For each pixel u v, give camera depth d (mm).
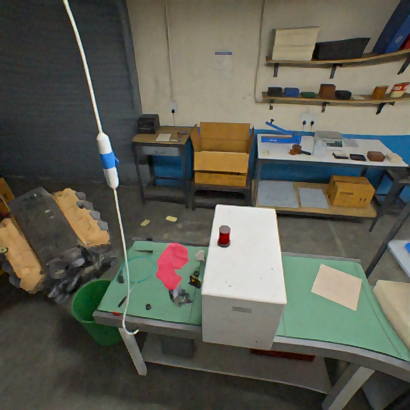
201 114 3068
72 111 3238
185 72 2812
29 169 3899
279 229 2967
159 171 3648
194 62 2737
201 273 1514
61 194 2258
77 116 3270
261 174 3428
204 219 3134
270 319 1067
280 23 2418
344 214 2819
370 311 1296
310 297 1371
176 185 3749
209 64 2727
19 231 2064
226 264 1144
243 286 1050
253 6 2377
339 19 2365
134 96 2971
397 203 3328
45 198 2139
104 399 1665
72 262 1899
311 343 1175
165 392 1682
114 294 1409
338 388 1391
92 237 2100
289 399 1647
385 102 2610
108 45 2733
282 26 2428
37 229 1940
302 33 2210
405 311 1423
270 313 1041
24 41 2877
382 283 1559
